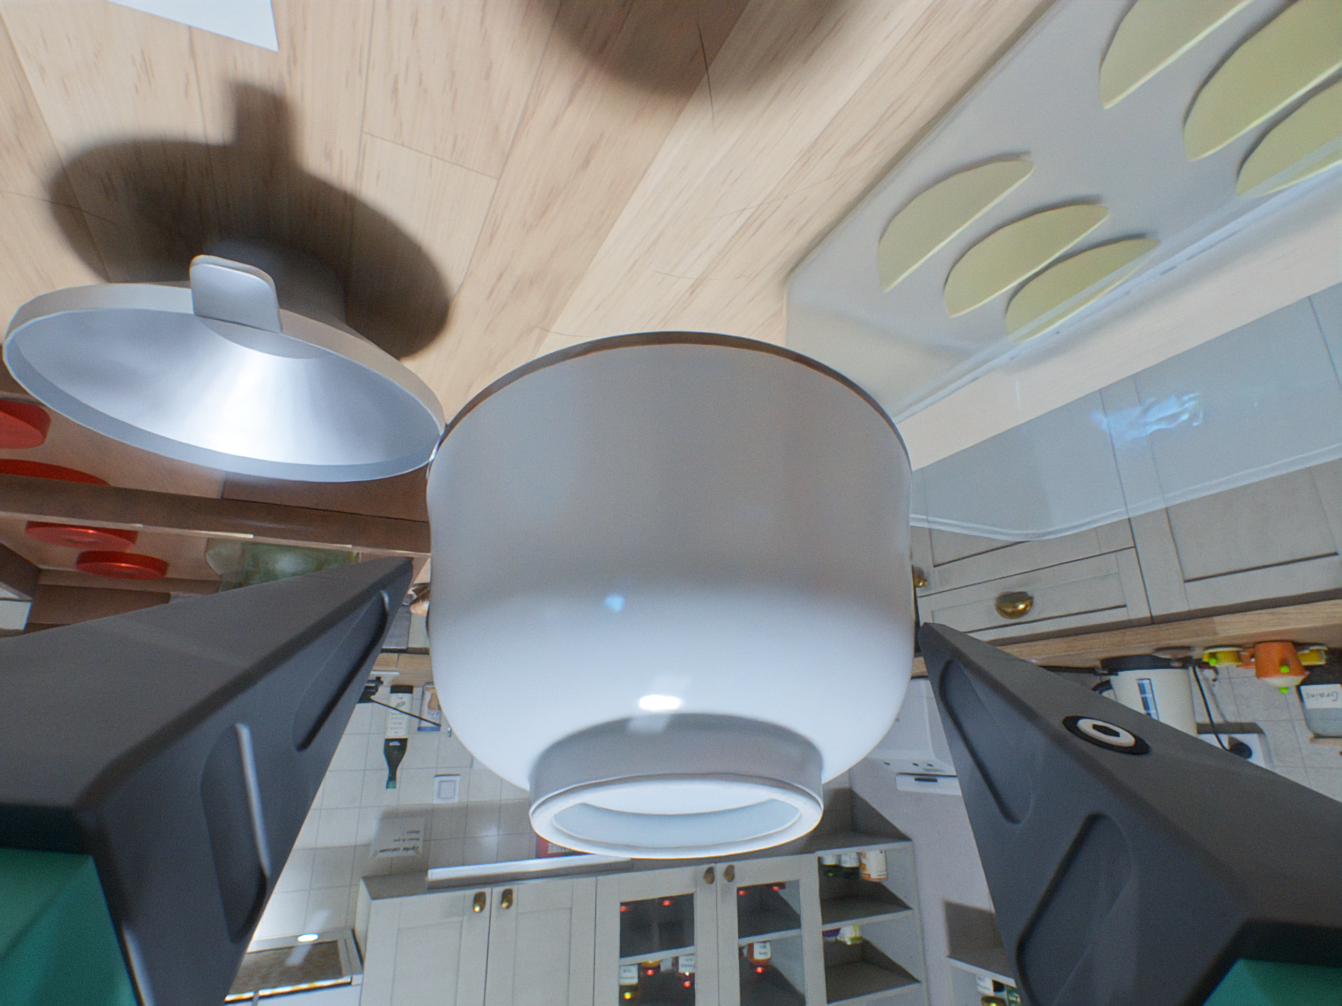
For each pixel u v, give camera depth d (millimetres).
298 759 72
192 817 54
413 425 295
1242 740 1662
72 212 239
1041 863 72
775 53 186
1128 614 1410
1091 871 65
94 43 182
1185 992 53
